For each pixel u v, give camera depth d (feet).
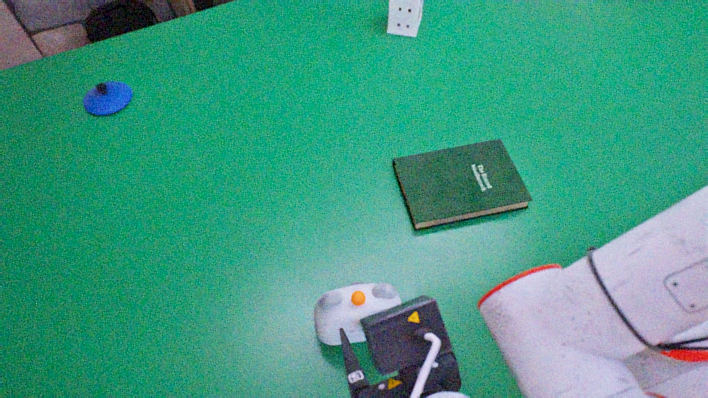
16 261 2.491
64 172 2.811
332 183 2.757
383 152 2.883
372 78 3.244
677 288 1.008
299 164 2.835
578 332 1.116
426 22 3.576
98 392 2.130
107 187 2.749
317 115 3.056
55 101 3.134
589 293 1.110
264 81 3.233
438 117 3.040
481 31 3.513
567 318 1.131
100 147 2.916
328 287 2.398
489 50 3.395
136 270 2.457
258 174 2.796
